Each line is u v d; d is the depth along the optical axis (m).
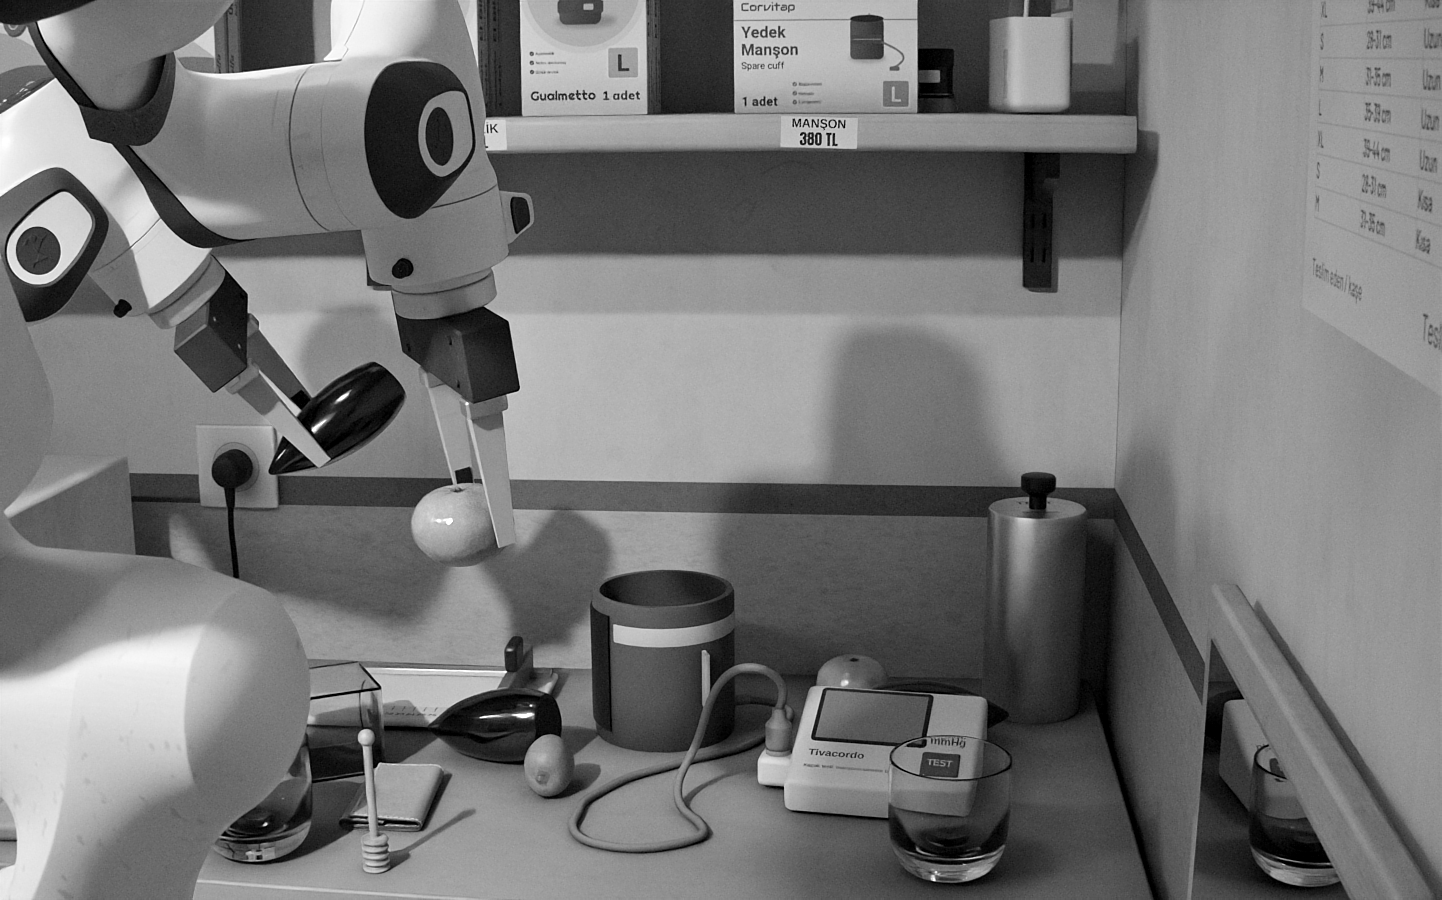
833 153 1.607
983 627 1.683
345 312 1.692
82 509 1.569
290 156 0.934
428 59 0.987
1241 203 1.026
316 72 0.946
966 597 1.679
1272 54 0.930
